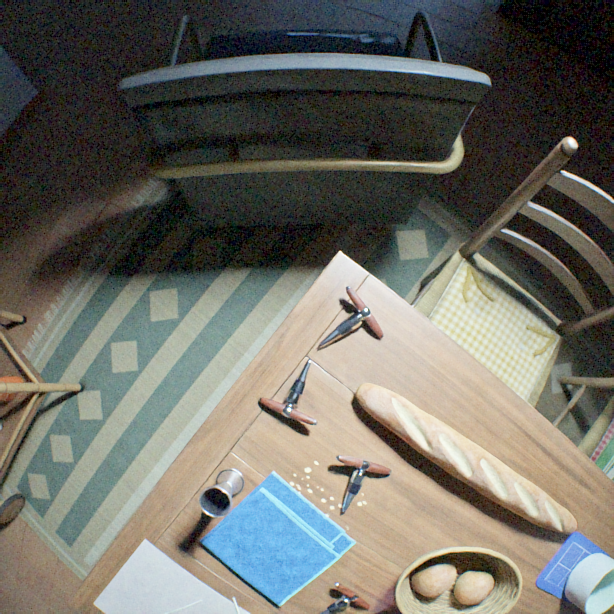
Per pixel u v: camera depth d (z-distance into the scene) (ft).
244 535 1.942
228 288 4.629
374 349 2.113
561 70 5.285
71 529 4.165
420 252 4.726
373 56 2.016
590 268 4.772
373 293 2.151
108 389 4.443
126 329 4.544
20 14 5.487
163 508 1.975
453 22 5.330
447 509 2.002
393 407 1.946
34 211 4.746
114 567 1.905
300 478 2.018
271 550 1.933
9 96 4.231
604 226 4.869
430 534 1.981
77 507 4.217
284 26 5.221
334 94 2.164
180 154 2.735
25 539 4.099
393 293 2.153
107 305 4.577
